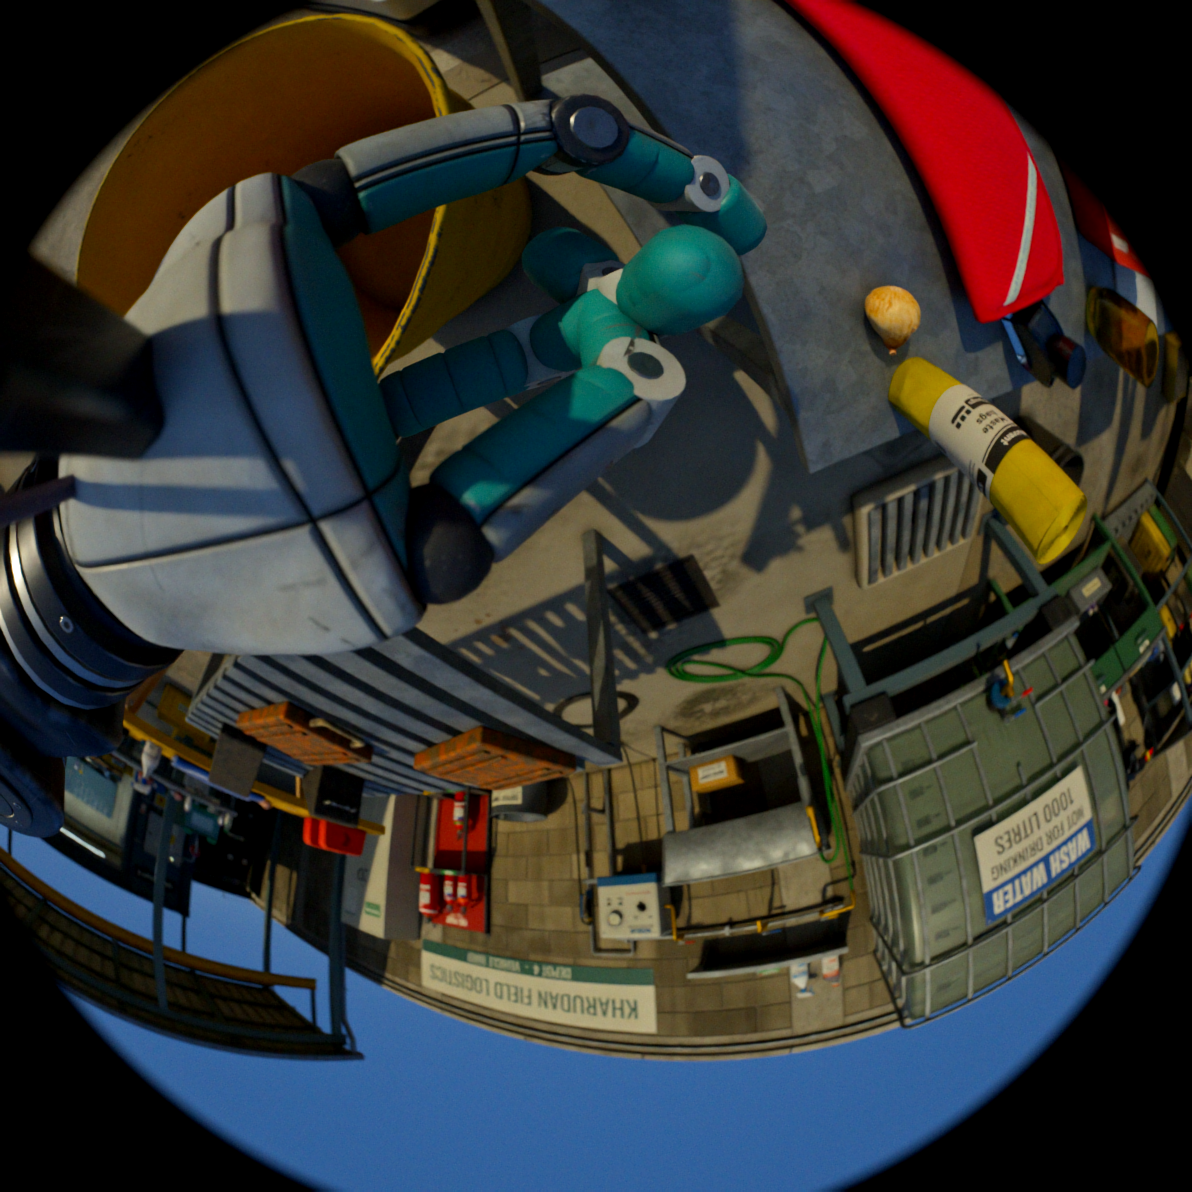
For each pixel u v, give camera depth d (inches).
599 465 2.64
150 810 100.52
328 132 7.35
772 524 42.80
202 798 69.27
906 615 58.66
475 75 9.61
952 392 5.68
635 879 76.09
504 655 61.20
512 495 2.24
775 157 3.87
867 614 57.49
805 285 6.07
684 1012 56.92
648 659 63.52
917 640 66.23
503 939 90.28
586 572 39.50
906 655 70.82
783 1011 46.50
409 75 3.98
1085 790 14.23
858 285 5.78
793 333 6.99
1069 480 3.20
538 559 46.08
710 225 2.72
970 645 35.38
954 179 2.10
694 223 2.77
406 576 2.02
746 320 25.96
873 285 5.67
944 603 56.70
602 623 34.69
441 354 3.59
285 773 136.65
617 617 54.83
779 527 43.14
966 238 3.20
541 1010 70.38
